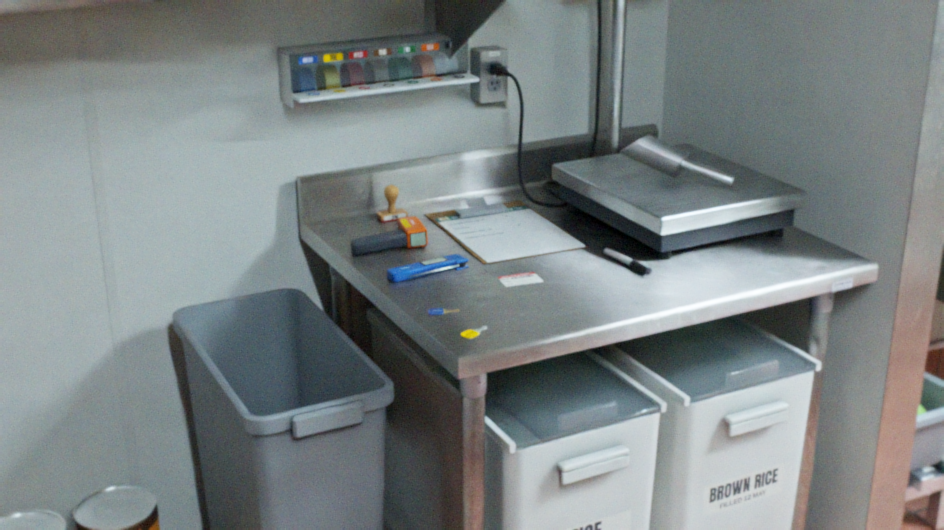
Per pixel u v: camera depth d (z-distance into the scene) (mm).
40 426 2507
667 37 2902
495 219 2588
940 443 2942
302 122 2551
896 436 2514
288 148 2556
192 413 2657
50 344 2459
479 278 2290
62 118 2324
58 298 2436
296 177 2586
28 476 2531
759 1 2589
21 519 2321
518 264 2356
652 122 2969
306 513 2175
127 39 2331
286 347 2617
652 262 2362
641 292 2223
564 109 2839
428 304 2176
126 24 2321
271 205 2581
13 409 2469
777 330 2723
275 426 2063
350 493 2204
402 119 2655
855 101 2389
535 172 2806
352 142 2619
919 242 2350
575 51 2801
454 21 2528
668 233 2322
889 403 2469
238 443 2196
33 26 2246
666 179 2526
